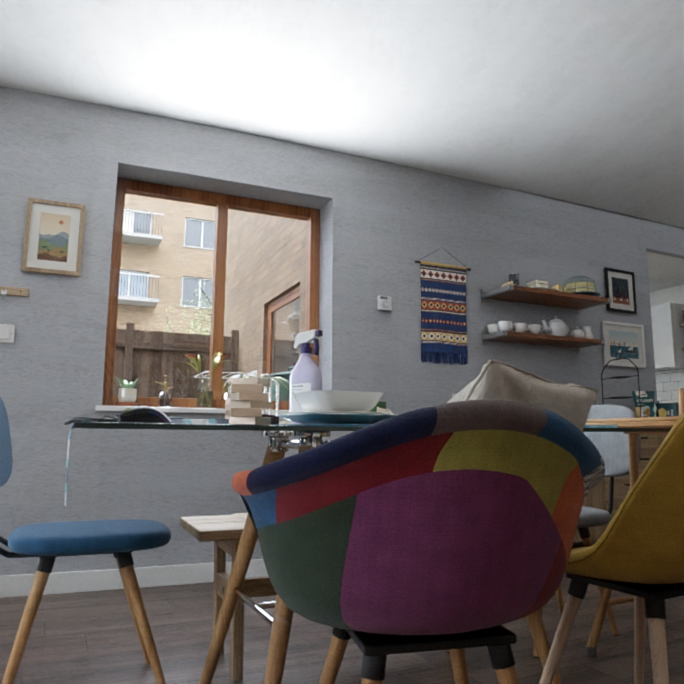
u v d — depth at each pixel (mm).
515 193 4171
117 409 2904
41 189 2916
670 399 6787
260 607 1502
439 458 836
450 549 861
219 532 1796
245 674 1831
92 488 2838
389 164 3771
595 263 4404
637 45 2572
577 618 2390
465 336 3827
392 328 3624
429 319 3727
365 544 872
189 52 2662
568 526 973
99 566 2804
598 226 4470
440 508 850
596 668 1862
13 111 2906
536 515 902
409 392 3614
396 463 840
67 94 2985
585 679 1778
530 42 2576
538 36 2534
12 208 2851
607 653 1991
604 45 2581
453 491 847
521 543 895
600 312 4358
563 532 962
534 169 3848
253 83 2911
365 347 3533
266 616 1426
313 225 3722
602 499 3567
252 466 3168
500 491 861
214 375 3351
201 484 3049
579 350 4219
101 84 2903
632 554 1202
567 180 4007
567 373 4149
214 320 3391
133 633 2192
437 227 3858
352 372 3477
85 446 2850
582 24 2448
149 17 2424
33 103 2949
